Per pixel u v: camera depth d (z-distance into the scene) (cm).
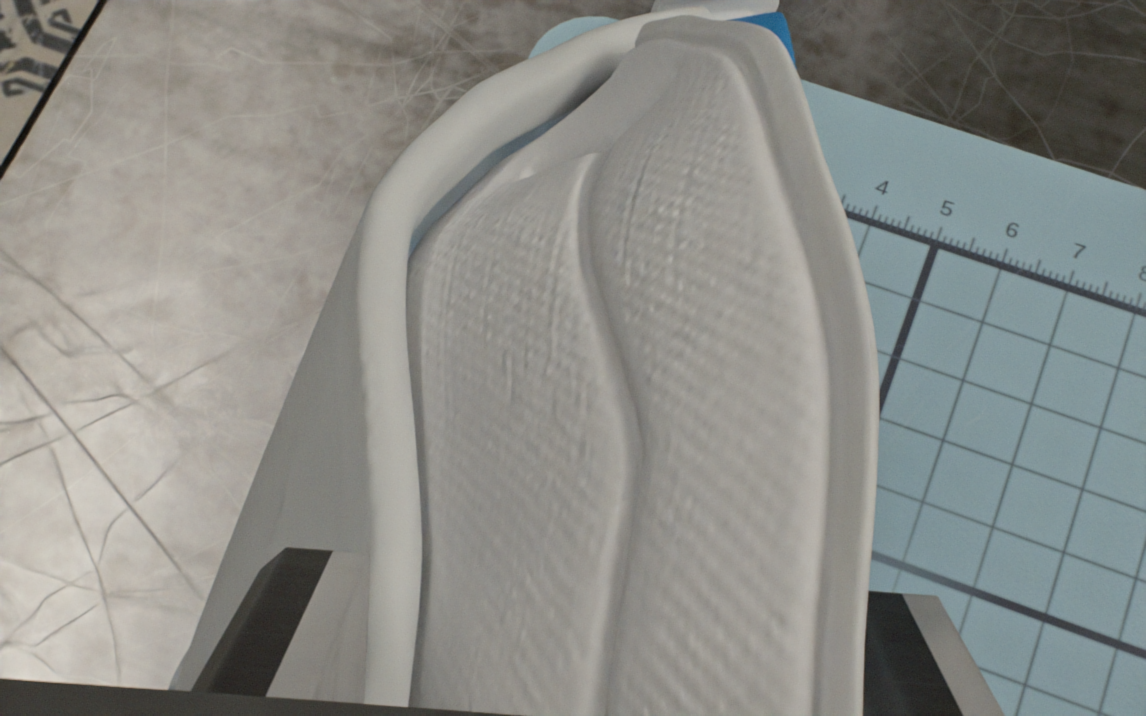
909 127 30.9
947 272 29.8
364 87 31.6
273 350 29.6
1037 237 30.1
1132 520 28.1
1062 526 28.1
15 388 29.3
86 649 27.6
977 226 30.2
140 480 28.7
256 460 28.8
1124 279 29.8
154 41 32.0
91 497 28.5
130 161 31.0
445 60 31.9
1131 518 28.1
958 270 29.8
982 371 29.1
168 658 27.5
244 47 31.9
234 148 31.1
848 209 30.3
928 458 28.5
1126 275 29.8
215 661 14.3
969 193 30.4
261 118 31.4
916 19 32.3
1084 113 31.5
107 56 31.8
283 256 30.3
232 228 30.5
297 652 14.4
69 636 27.6
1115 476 28.4
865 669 15.2
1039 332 29.4
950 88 31.7
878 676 14.9
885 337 29.3
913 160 30.7
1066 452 28.6
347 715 10.5
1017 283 29.7
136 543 28.2
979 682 14.8
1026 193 30.4
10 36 31.8
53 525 28.4
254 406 29.2
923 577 27.7
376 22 32.2
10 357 29.5
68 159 31.0
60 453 28.8
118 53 31.9
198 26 32.1
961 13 32.3
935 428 28.7
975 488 28.3
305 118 31.4
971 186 30.5
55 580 28.0
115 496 28.6
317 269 30.2
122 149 31.1
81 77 31.7
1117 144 31.3
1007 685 27.0
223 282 30.1
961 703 14.3
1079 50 32.0
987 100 31.6
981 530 28.0
